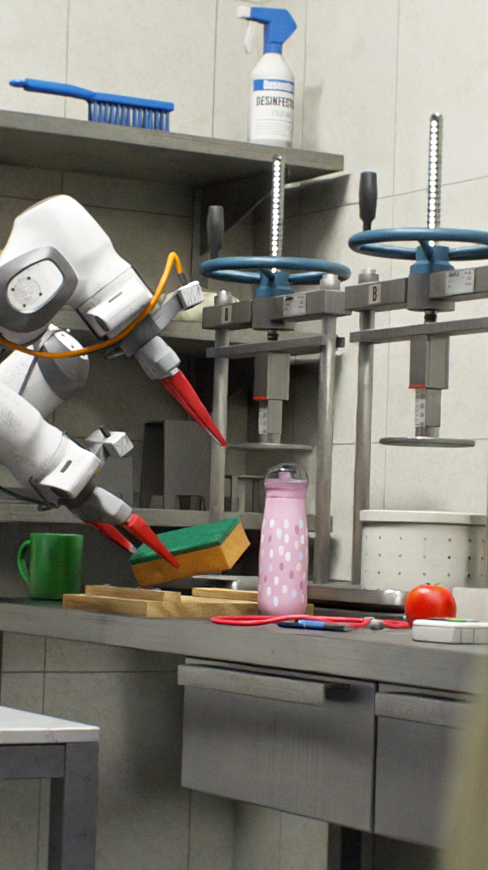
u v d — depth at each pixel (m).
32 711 3.766
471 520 2.887
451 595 2.476
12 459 2.969
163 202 3.913
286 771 2.458
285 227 3.906
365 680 2.332
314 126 3.838
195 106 3.949
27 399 3.021
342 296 3.169
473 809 0.199
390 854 3.525
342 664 2.315
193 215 3.936
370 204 2.907
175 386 2.702
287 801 2.453
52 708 3.784
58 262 2.676
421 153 3.550
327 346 3.174
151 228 3.900
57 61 3.816
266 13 3.730
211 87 3.966
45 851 3.772
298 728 2.441
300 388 3.834
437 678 2.166
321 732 2.400
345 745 2.357
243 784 2.538
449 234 2.856
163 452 3.691
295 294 3.220
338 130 3.770
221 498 3.435
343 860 3.514
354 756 2.341
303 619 2.516
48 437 2.982
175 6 3.934
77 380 3.026
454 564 2.876
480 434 3.373
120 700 3.849
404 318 3.568
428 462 3.489
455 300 2.929
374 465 3.622
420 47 3.567
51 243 2.690
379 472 3.608
